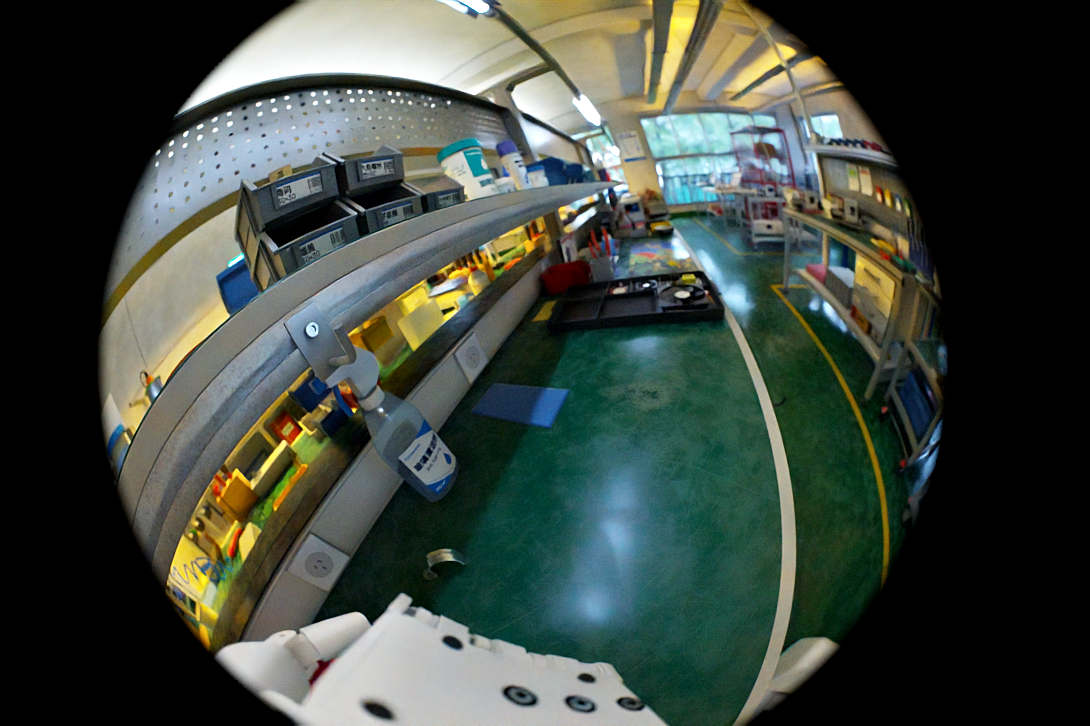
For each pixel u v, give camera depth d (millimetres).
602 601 178
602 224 1606
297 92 187
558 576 217
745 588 118
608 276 760
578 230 1446
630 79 2570
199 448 64
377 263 187
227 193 149
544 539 260
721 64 1154
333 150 338
